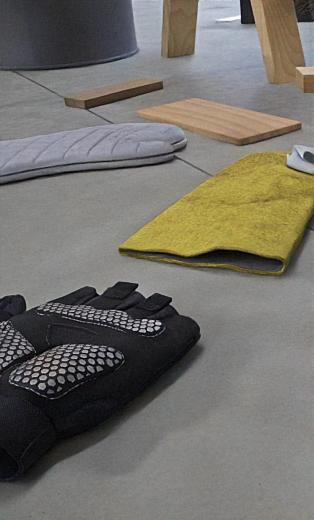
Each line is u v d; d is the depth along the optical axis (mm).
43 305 536
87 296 566
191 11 1738
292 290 623
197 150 1021
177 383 499
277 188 790
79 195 858
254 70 1599
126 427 456
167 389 493
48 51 1660
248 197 773
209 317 583
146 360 481
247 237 665
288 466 421
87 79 1549
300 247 706
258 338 552
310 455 429
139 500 397
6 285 642
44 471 419
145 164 956
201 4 3140
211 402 479
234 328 566
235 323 573
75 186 889
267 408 472
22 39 1638
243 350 537
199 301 608
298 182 811
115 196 851
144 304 552
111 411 456
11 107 1314
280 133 1087
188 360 525
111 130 1007
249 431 451
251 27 2329
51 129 1154
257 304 601
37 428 418
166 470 419
